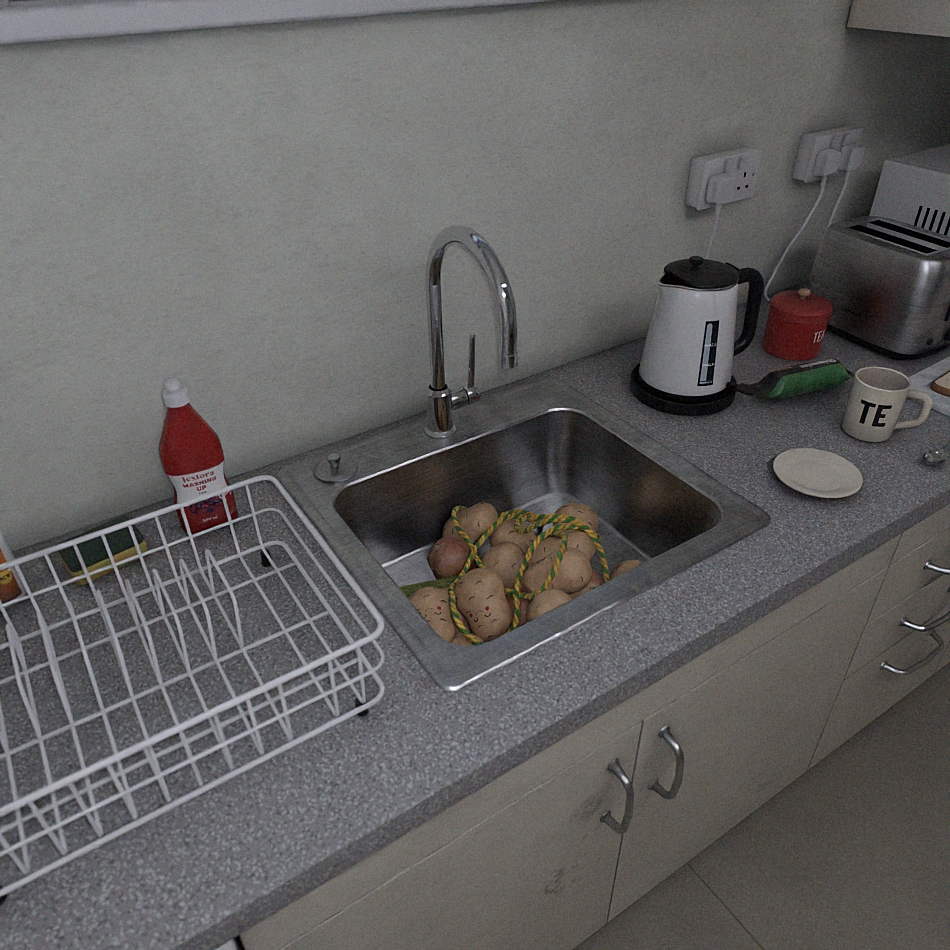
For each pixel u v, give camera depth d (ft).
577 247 4.374
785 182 5.091
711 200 4.565
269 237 3.374
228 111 3.039
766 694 4.065
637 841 4.075
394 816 2.383
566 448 4.449
